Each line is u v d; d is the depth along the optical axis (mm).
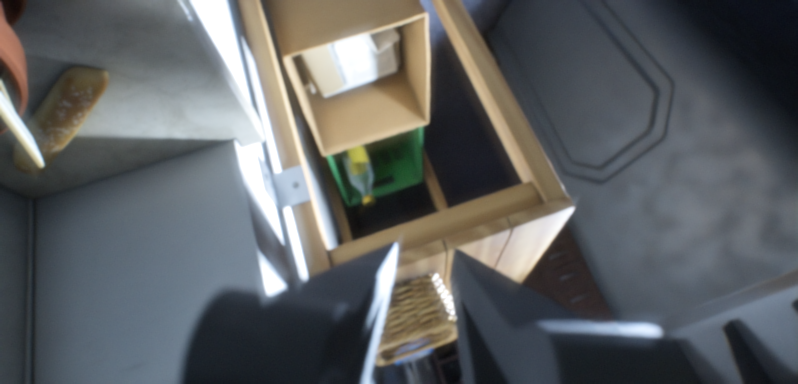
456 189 2453
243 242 467
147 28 367
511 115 693
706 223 925
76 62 373
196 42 394
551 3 1189
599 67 1092
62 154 454
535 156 662
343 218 1550
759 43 1091
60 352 430
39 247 477
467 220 637
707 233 925
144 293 450
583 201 1159
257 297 68
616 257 1096
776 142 826
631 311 1075
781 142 823
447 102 1717
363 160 1356
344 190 1505
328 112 1222
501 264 775
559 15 1172
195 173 504
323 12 884
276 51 1240
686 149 945
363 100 1233
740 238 877
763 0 1833
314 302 69
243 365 61
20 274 449
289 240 653
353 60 1132
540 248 767
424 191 2340
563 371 62
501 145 2176
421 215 2609
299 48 850
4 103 218
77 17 341
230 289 70
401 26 1121
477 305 105
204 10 584
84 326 439
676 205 970
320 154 1660
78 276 461
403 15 870
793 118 838
